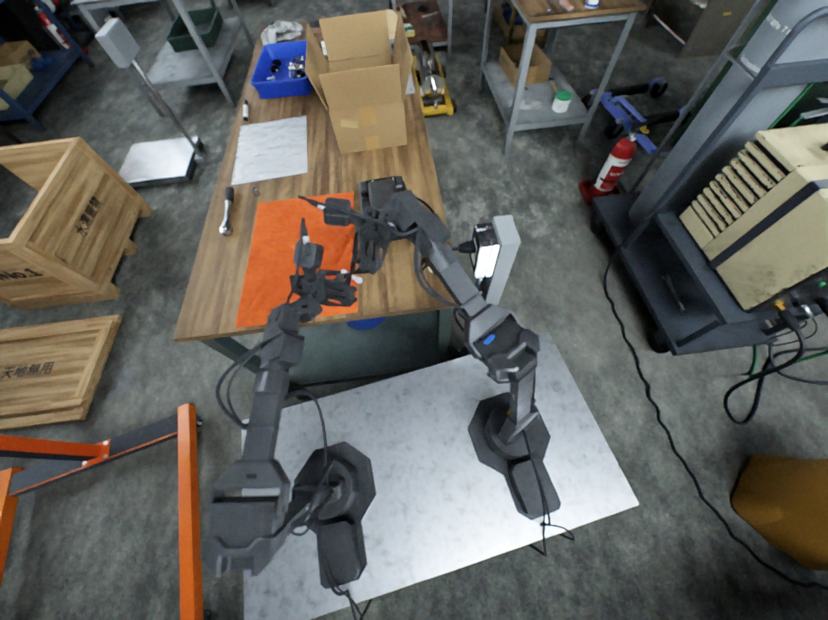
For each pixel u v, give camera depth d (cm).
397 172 111.2
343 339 147.0
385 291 88.0
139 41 366.4
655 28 319.9
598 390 152.3
